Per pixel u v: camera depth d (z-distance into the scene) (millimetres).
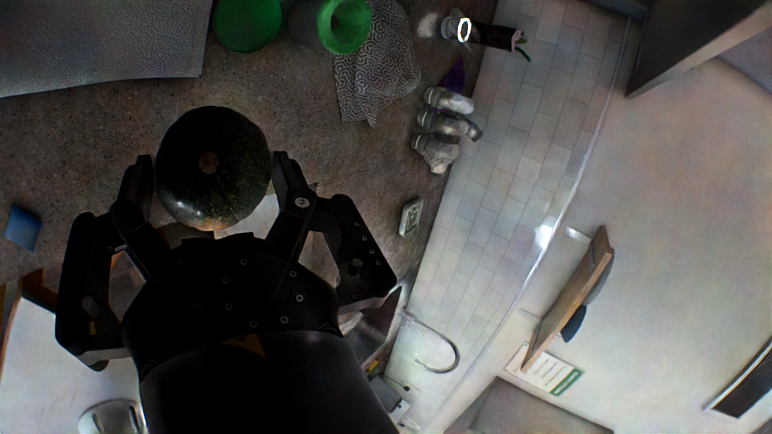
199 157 115
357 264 115
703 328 597
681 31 223
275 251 96
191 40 200
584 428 873
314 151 454
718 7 116
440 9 552
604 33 621
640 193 689
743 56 325
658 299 699
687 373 635
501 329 1071
